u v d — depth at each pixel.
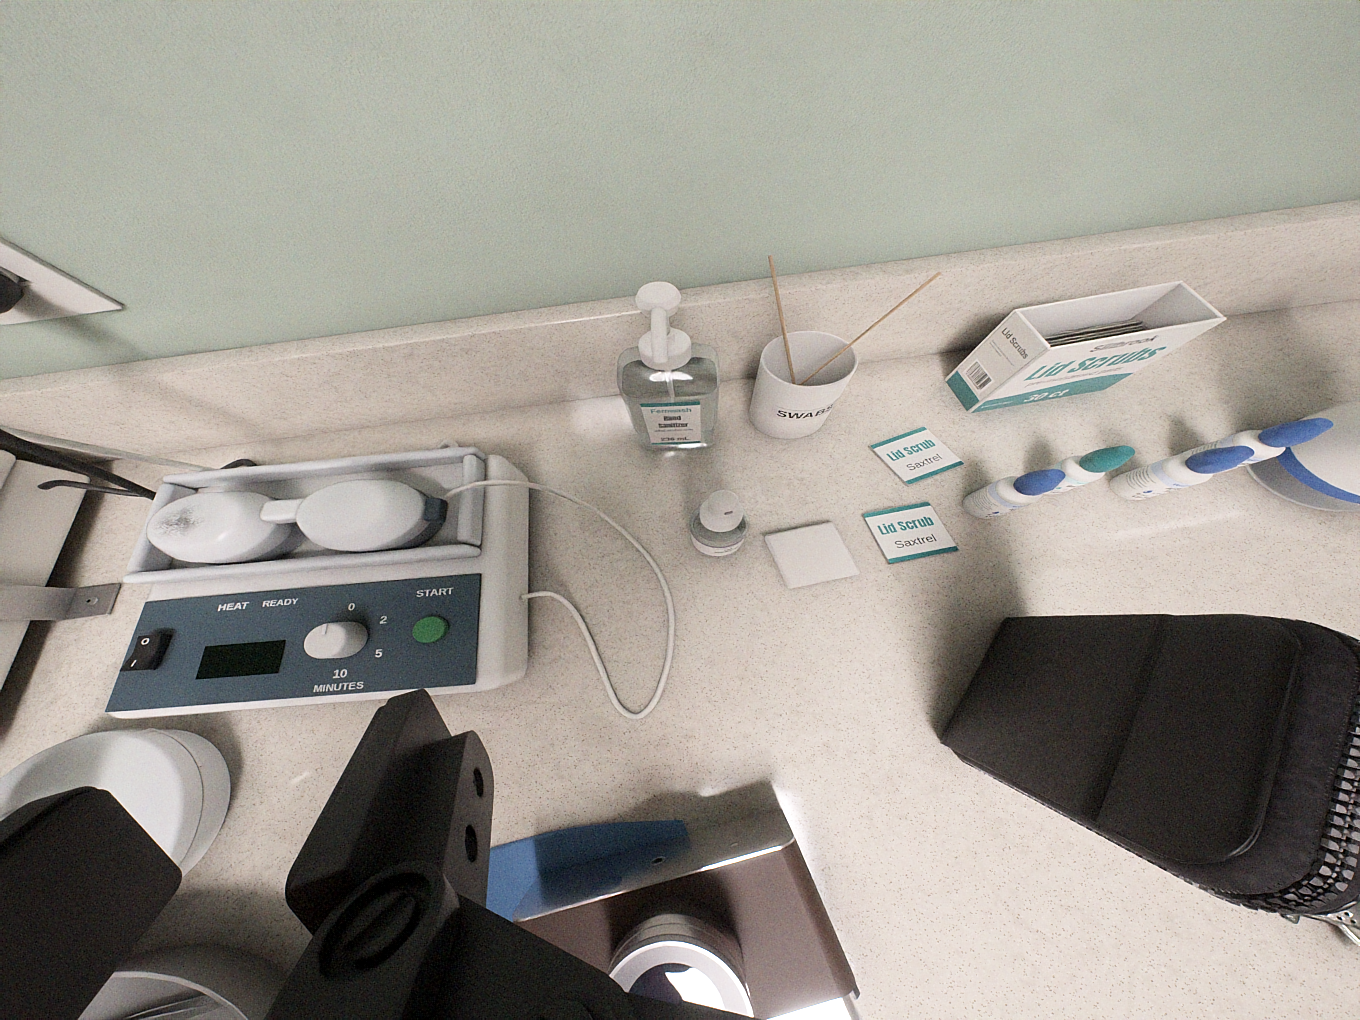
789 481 0.327
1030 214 0.260
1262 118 0.220
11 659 0.293
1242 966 0.205
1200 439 0.319
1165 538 0.291
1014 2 0.165
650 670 0.278
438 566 0.254
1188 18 0.176
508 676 0.244
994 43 0.176
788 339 0.290
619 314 0.277
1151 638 0.172
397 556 0.240
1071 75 0.191
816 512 0.315
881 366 0.365
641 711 0.266
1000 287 0.294
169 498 0.268
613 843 0.240
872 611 0.284
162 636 0.240
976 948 0.214
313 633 0.224
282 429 0.361
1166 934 0.212
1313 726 0.118
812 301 0.286
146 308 0.251
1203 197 0.263
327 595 0.249
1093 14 0.171
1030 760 0.183
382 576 0.253
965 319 0.325
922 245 0.273
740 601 0.292
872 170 0.222
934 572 0.291
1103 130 0.216
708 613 0.290
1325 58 0.196
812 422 0.316
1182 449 0.316
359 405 0.340
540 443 0.356
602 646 0.286
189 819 0.236
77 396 0.292
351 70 0.161
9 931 0.054
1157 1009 0.201
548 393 0.355
